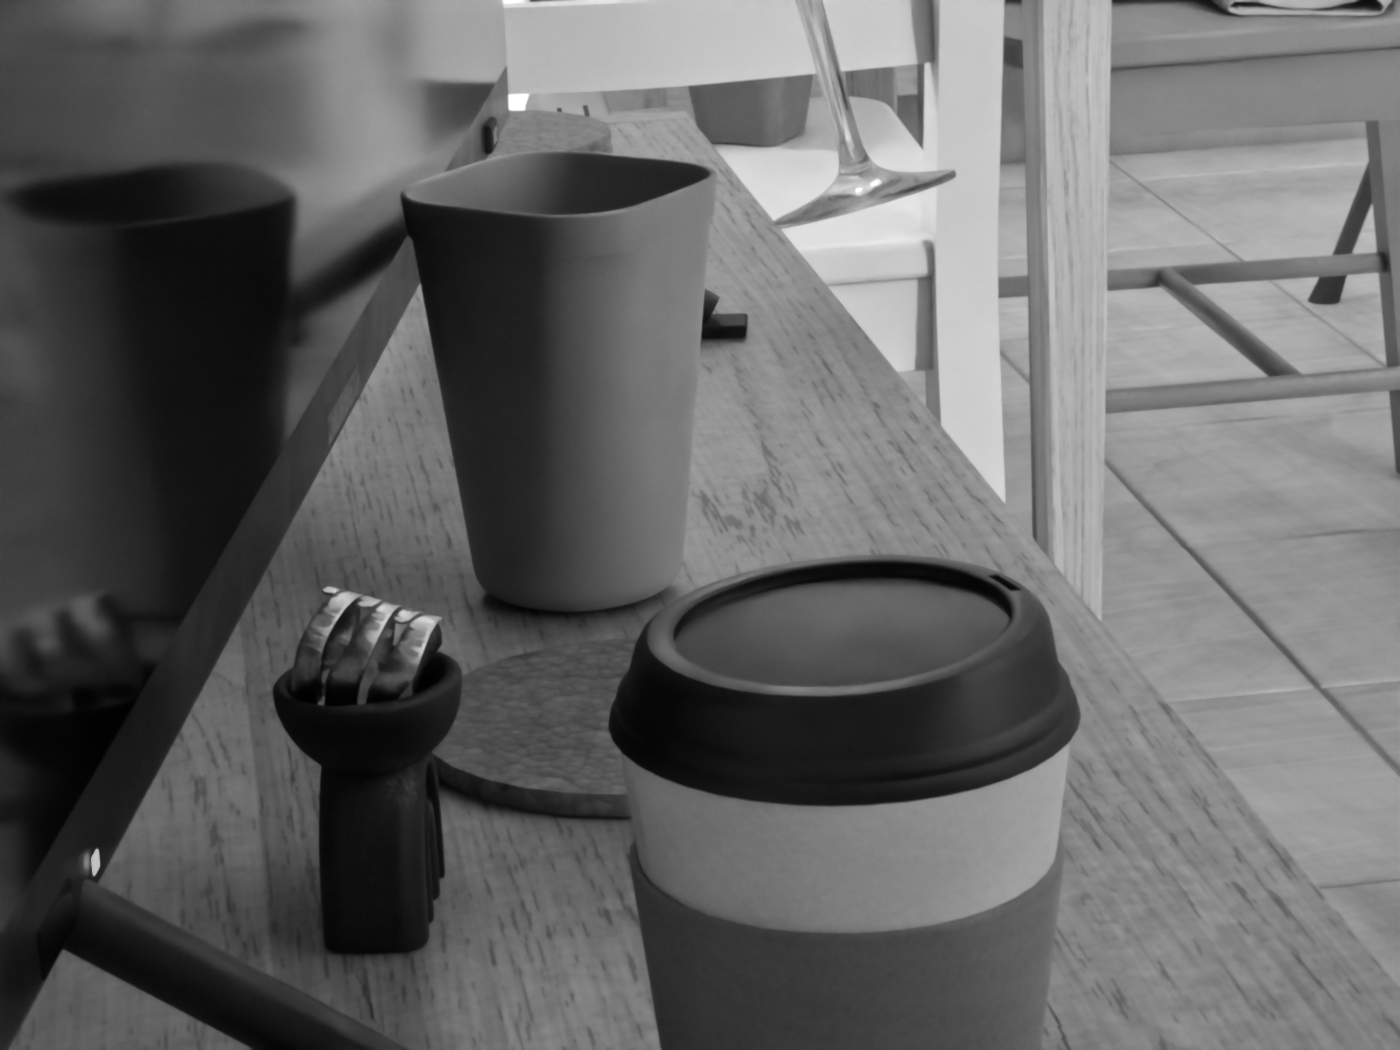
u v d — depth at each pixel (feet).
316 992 2.085
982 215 6.159
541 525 2.674
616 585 2.697
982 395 6.253
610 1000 2.059
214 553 2.140
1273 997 2.029
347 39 2.685
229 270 2.205
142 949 1.794
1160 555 9.188
